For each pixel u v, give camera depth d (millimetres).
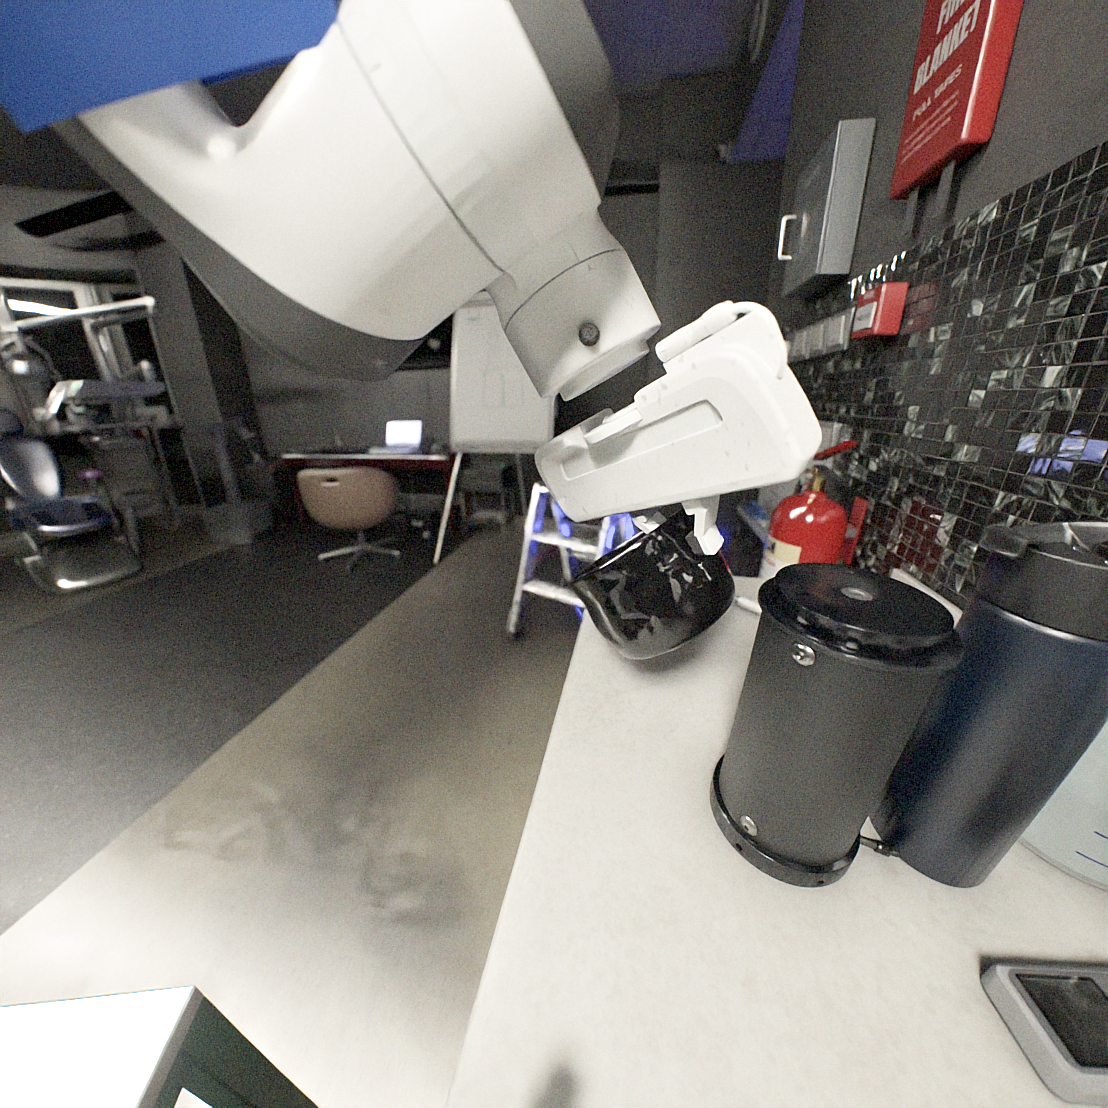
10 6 79
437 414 3427
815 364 969
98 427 2192
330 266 129
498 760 1267
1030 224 399
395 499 2842
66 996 671
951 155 487
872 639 172
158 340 3357
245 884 888
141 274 3151
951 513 509
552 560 2880
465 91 100
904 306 622
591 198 152
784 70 1488
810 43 1021
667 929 212
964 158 492
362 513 2619
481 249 142
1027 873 226
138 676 1605
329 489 2461
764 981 188
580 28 102
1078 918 201
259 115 114
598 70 111
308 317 140
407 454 3163
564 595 1783
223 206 117
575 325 195
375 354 166
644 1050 166
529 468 3414
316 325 143
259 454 3945
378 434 3631
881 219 693
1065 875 222
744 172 2162
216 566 2772
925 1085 150
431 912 853
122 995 194
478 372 2518
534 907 224
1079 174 346
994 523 439
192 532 3536
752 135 1909
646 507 259
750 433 178
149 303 2270
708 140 2145
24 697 1451
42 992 673
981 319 466
